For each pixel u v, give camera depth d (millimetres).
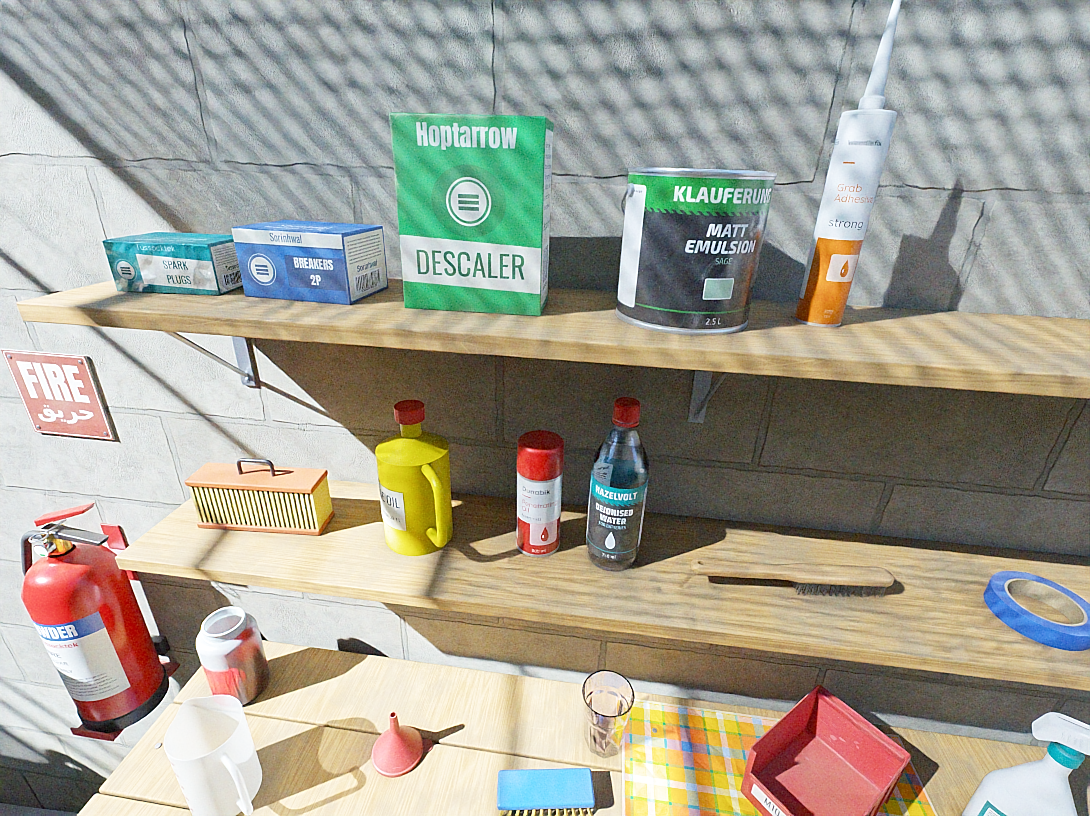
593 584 723
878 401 755
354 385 855
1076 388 483
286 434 912
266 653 1075
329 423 891
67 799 1549
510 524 837
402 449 715
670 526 844
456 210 567
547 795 817
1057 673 616
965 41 579
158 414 930
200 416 920
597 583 725
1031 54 576
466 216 568
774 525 855
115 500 1029
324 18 649
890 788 812
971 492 793
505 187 552
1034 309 679
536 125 525
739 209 507
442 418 859
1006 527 809
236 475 786
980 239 655
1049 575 767
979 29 573
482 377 819
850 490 817
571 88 645
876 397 753
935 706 973
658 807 838
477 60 646
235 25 665
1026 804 746
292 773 868
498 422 848
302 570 731
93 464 998
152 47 687
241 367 862
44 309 591
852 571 710
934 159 627
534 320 589
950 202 643
